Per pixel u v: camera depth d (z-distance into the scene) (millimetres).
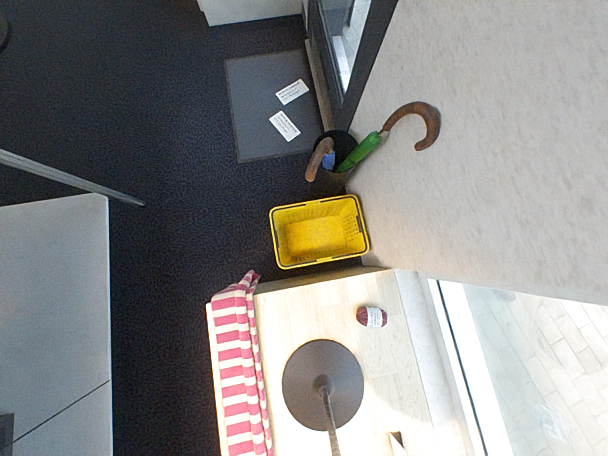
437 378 709
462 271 442
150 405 1083
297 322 734
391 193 685
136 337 1137
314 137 1340
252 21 1491
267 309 741
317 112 1375
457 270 456
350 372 695
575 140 239
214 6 1376
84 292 955
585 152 233
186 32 1470
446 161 432
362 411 690
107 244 995
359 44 721
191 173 1296
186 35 1466
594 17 210
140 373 1108
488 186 351
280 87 1399
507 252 340
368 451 671
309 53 1447
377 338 728
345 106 968
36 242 991
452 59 376
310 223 1152
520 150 295
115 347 1128
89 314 940
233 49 1451
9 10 1488
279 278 1196
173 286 1183
